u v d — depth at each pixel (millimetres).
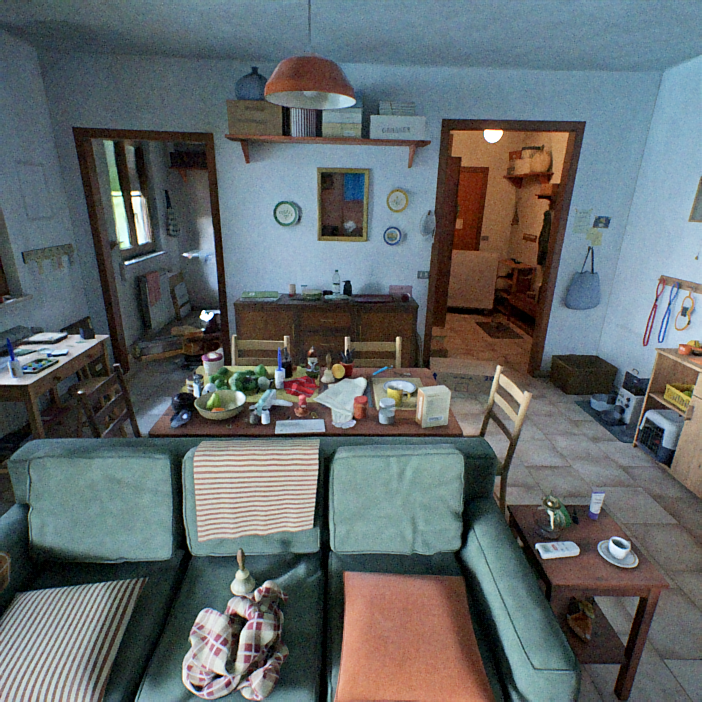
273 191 3893
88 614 1340
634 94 3752
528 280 6238
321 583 1591
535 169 6136
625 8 2534
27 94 3391
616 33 2905
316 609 1485
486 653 1356
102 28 3020
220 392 2168
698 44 3120
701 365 2781
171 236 6079
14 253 3239
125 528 1570
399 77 3640
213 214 3932
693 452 2766
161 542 1584
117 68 3553
